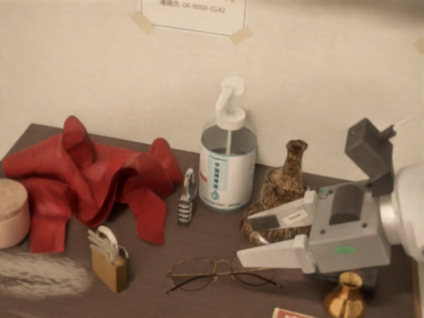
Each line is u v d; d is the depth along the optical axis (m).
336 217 0.734
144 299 0.886
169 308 0.876
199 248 0.959
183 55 1.039
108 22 1.039
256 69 1.023
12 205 0.920
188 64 1.045
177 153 1.122
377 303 0.894
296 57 0.997
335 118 1.036
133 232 0.979
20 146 1.122
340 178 1.091
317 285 0.914
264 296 0.896
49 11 1.053
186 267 0.931
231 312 0.874
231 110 0.945
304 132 1.062
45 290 0.892
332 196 0.780
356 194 0.751
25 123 1.183
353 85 0.999
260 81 1.032
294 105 1.040
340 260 0.734
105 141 1.140
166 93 1.083
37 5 1.052
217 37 1.010
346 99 1.014
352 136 0.700
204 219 1.004
